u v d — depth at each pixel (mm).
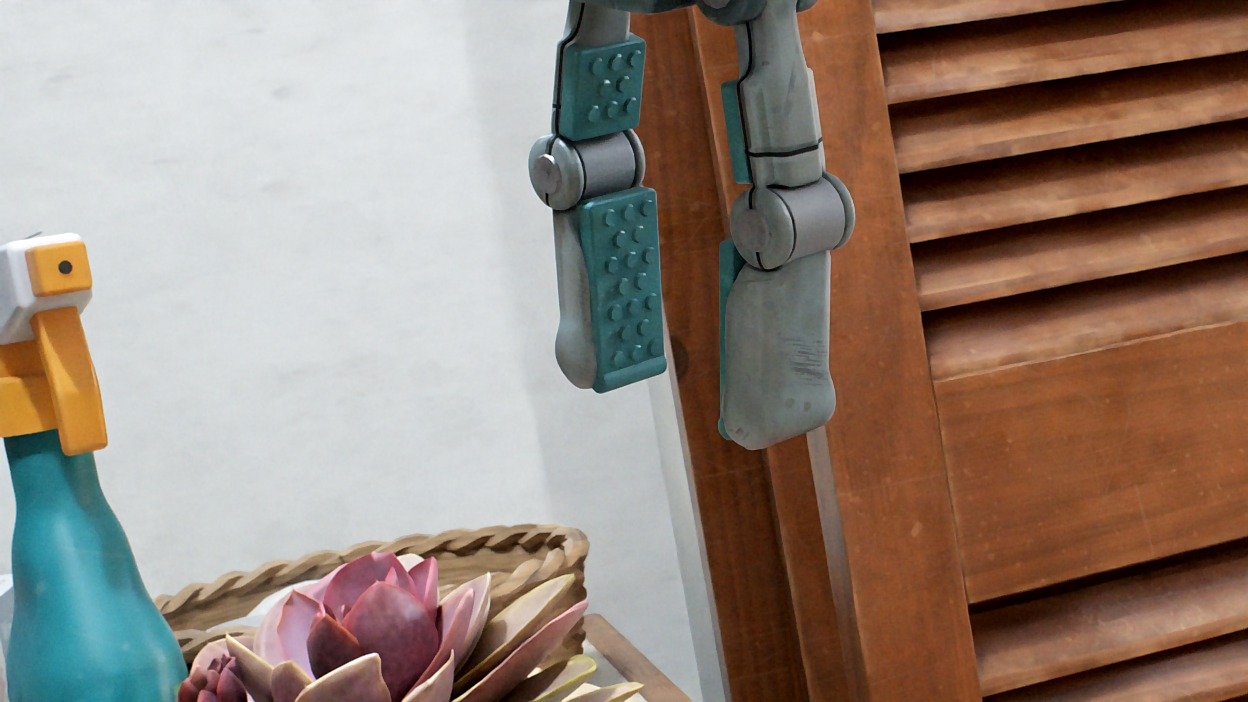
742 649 1115
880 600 977
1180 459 1031
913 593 983
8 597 978
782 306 359
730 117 352
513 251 1161
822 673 1084
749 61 351
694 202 1093
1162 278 1042
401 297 1146
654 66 1084
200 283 1118
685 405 1098
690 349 1097
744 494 1110
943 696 991
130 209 1107
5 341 741
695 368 1099
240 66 1117
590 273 386
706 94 1054
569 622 562
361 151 1136
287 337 1132
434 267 1150
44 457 748
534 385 1168
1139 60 1017
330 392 1140
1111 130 1013
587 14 374
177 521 1123
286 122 1125
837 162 960
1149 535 1026
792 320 361
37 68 1091
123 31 1101
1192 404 1032
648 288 395
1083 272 1011
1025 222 999
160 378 1116
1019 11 993
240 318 1125
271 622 596
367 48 1134
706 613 1144
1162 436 1027
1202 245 1033
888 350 973
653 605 1194
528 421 1169
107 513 761
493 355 1162
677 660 1199
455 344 1156
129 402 1113
